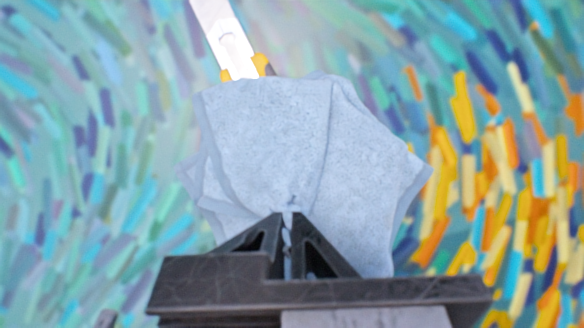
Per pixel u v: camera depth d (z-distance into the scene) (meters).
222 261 0.085
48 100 0.176
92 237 0.185
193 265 0.084
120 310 0.191
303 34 0.172
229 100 0.150
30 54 0.173
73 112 0.177
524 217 0.184
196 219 0.184
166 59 0.173
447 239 0.185
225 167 0.150
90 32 0.171
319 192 0.156
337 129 0.153
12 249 0.186
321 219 0.159
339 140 0.153
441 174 0.181
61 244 0.186
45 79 0.174
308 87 0.145
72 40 0.172
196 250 0.186
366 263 0.160
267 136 0.145
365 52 0.173
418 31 0.171
